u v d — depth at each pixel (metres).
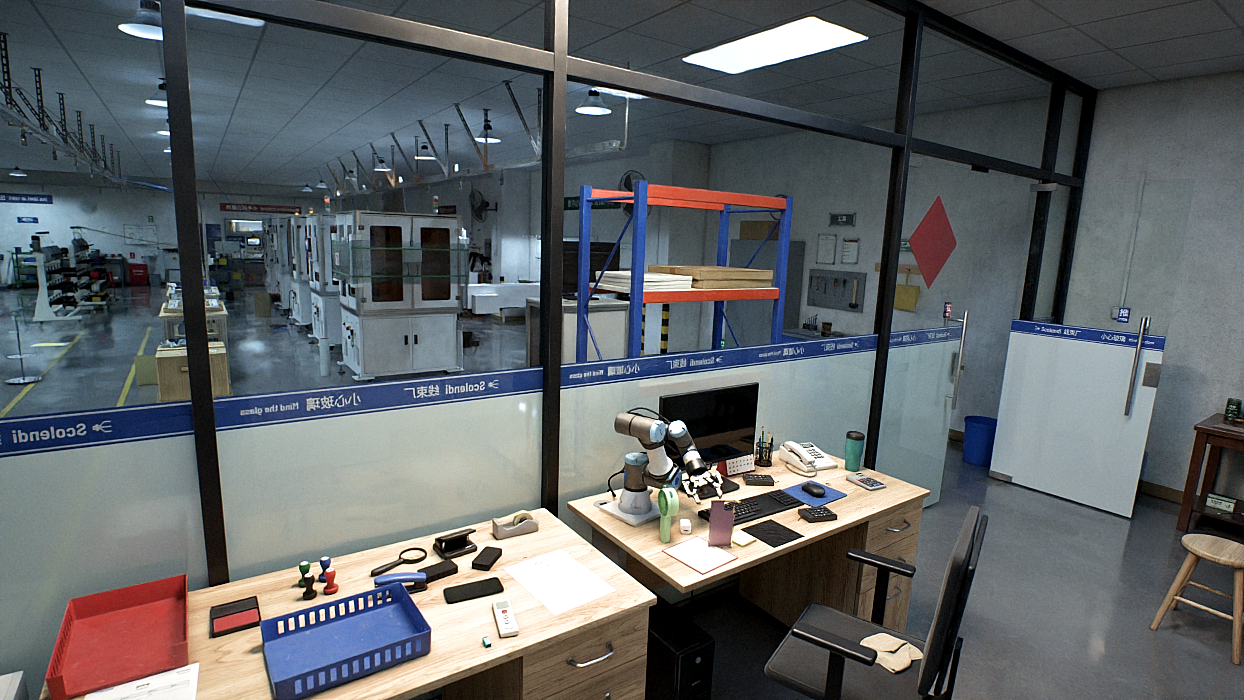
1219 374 4.192
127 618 1.560
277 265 12.622
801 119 2.812
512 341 10.275
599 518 2.264
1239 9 3.024
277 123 7.652
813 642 1.707
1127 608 3.062
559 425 2.326
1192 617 2.992
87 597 1.548
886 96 5.207
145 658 1.418
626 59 4.451
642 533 2.160
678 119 6.584
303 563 1.749
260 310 11.950
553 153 2.128
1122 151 4.556
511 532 2.091
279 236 12.204
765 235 7.066
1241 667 2.619
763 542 2.125
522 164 5.882
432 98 5.969
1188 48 3.634
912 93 3.269
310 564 1.870
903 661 1.904
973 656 2.668
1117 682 2.517
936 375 3.996
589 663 1.640
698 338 8.627
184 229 1.566
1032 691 2.457
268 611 1.629
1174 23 3.264
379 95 5.904
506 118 6.879
